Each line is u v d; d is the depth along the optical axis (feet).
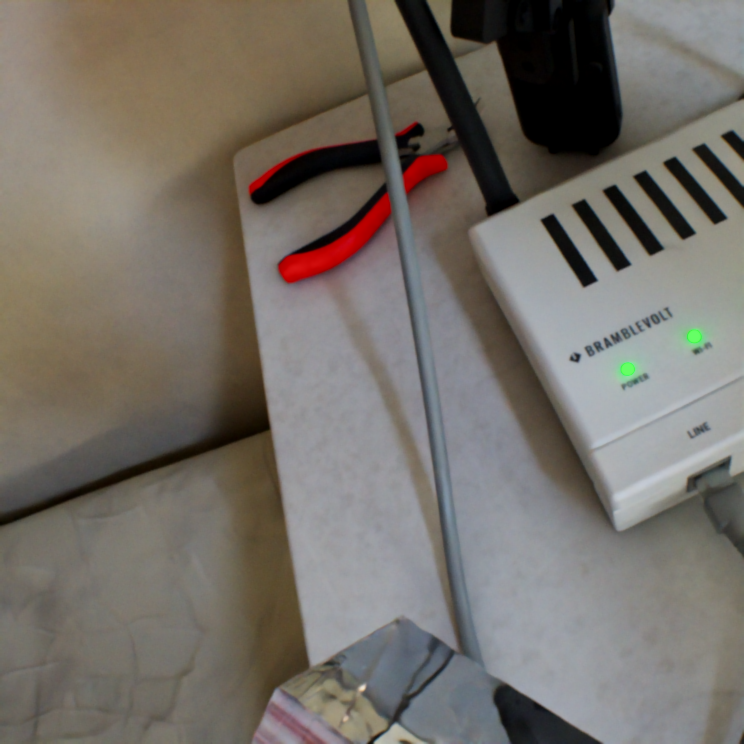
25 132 1.419
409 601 0.923
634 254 0.899
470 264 1.136
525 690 0.823
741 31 1.175
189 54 1.363
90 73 1.348
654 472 0.767
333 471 1.049
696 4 1.243
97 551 2.165
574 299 0.899
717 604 0.791
